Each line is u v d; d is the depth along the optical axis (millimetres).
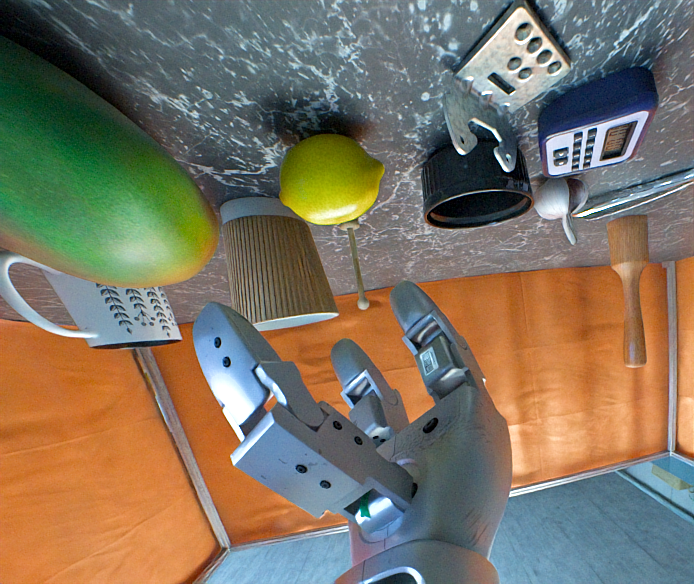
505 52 158
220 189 246
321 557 3418
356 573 100
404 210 356
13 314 549
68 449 610
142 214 153
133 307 349
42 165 130
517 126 223
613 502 3682
